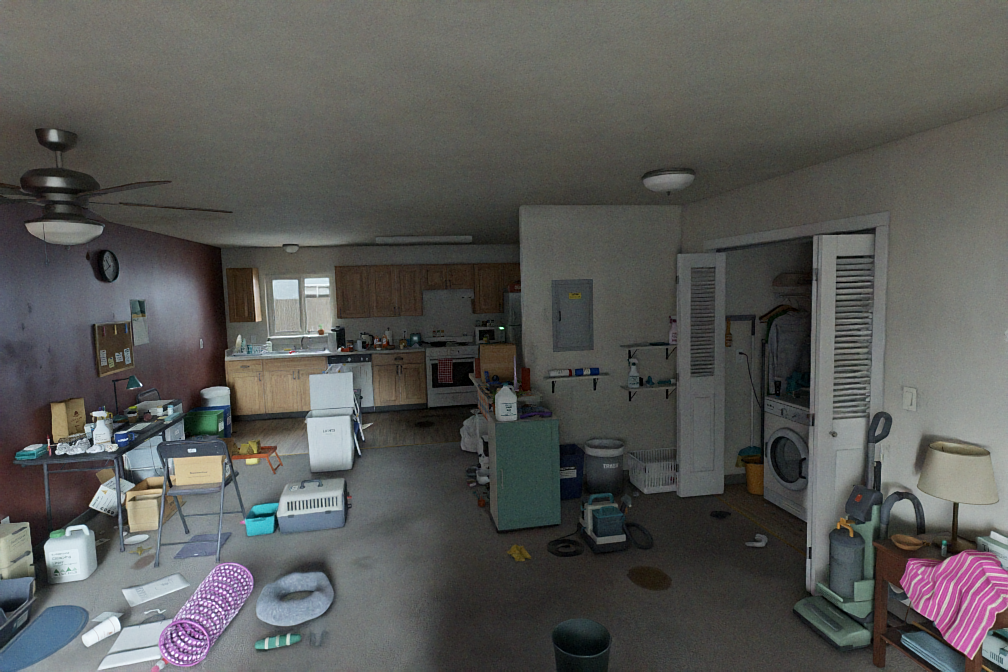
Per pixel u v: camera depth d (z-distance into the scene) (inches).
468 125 89.65
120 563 141.80
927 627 96.97
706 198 173.44
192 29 54.82
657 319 190.74
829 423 114.49
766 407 167.57
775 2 52.66
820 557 116.83
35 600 116.91
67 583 132.54
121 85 68.76
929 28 59.10
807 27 58.08
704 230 175.37
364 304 311.38
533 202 173.48
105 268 185.05
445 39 58.55
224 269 308.22
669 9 53.45
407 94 74.69
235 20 53.26
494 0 50.88
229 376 290.68
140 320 209.09
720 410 173.43
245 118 82.96
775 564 132.30
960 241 95.46
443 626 111.57
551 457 151.84
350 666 100.42
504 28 56.43
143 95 72.36
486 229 249.61
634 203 181.63
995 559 81.01
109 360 185.41
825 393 113.77
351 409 222.52
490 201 169.09
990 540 87.81
